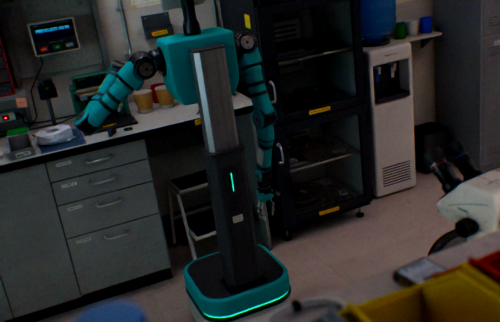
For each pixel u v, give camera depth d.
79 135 3.076
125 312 0.316
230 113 2.508
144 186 3.130
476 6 3.787
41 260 3.037
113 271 3.203
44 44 3.178
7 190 2.875
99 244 3.129
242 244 2.693
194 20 2.512
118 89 2.505
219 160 2.533
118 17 3.411
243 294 2.723
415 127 4.341
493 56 3.906
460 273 0.509
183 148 3.723
